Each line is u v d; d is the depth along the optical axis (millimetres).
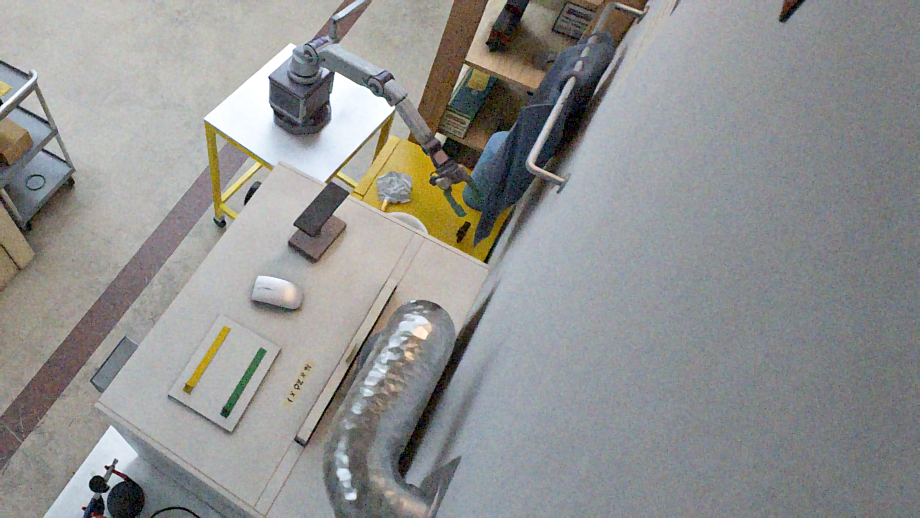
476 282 1354
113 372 1269
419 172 2126
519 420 596
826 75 353
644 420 344
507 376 756
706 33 702
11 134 2684
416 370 863
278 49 3674
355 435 820
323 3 3869
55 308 2864
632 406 368
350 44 3689
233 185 2947
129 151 3309
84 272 2955
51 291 2907
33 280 2936
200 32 3751
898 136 258
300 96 2144
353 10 2238
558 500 401
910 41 287
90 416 2618
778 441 230
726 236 367
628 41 1434
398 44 3686
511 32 1906
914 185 232
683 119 601
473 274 1364
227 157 3283
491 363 914
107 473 1514
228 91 3514
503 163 1407
